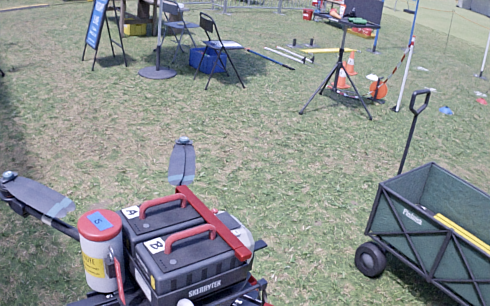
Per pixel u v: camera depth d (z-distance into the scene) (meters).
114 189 2.665
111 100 3.996
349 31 8.862
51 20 7.285
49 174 2.715
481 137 4.284
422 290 2.074
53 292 1.813
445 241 1.731
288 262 2.237
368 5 3.998
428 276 1.831
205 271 0.666
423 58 7.700
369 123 4.200
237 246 0.688
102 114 3.683
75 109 3.687
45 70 4.641
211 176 2.953
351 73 5.806
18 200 0.923
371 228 2.122
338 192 2.942
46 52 5.322
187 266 0.647
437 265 1.785
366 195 2.943
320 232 2.506
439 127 4.336
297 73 5.484
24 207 0.917
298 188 2.912
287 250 2.328
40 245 2.087
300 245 2.378
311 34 8.070
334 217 2.642
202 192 2.760
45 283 1.853
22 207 0.911
